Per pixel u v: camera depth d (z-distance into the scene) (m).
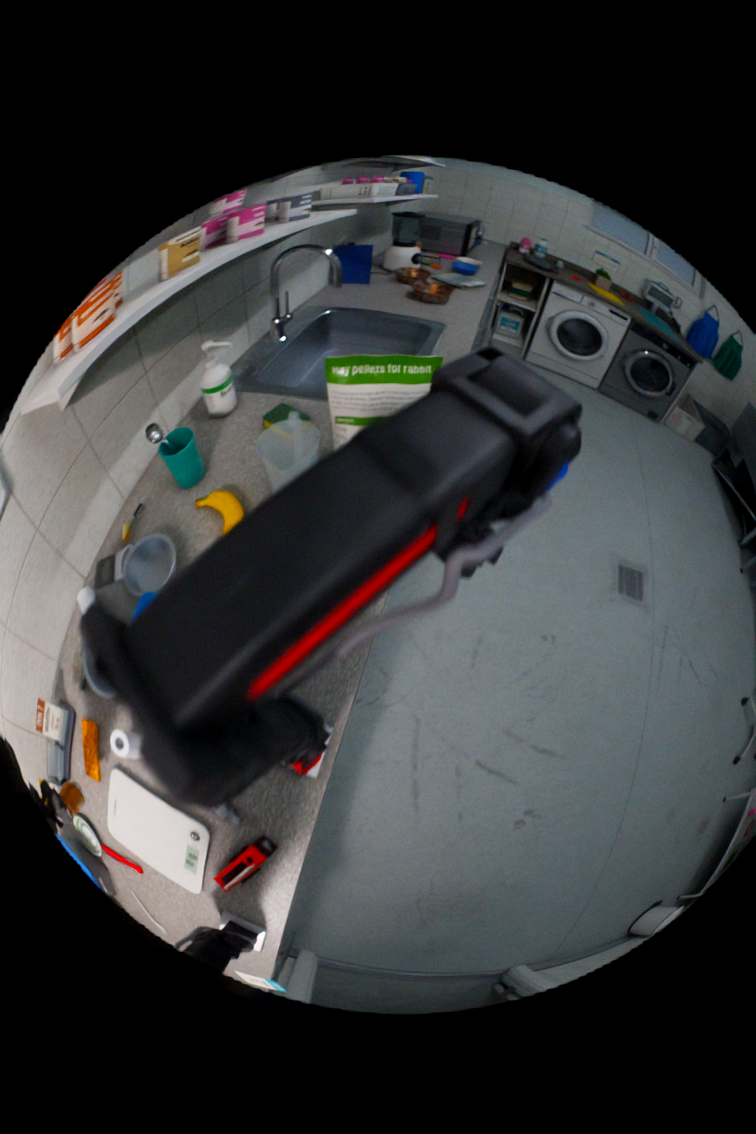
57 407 0.333
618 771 1.388
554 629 1.636
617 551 1.847
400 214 0.916
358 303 1.060
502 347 2.467
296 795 0.501
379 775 1.335
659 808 1.300
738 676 1.623
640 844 1.218
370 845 1.212
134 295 0.294
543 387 0.173
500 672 1.540
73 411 0.390
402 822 1.264
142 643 0.119
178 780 0.098
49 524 0.432
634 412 2.449
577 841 1.247
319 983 0.775
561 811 1.310
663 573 1.835
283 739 0.265
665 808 1.297
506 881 1.166
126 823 0.399
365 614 0.627
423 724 1.431
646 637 1.666
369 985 0.812
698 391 2.370
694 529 2.022
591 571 1.777
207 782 0.115
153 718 0.105
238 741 0.156
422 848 1.223
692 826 1.227
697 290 1.259
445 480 0.146
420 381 0.555
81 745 0.452
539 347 2.306
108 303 0.196
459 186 1.336
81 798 0.305
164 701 0.112
